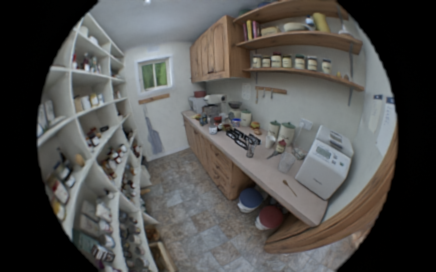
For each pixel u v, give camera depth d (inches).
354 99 8.69
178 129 83.01
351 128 11.60
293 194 15.75
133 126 60.53
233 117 49.88
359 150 6.92
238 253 22.62
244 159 27.60
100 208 8.91
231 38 27.99
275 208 32.06
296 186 17.26
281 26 17.07
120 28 12.93
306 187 16.15
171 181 60.28
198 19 28.69
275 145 32.40
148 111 64.02
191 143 78.71
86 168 9.00
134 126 61.00
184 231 32.55
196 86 75.83
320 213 9.34
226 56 32.40
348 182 7.33
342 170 8.44
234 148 32.45
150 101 61.48
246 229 33.06
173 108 73.78
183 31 39.18
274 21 17.49
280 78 29.13
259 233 29.97
